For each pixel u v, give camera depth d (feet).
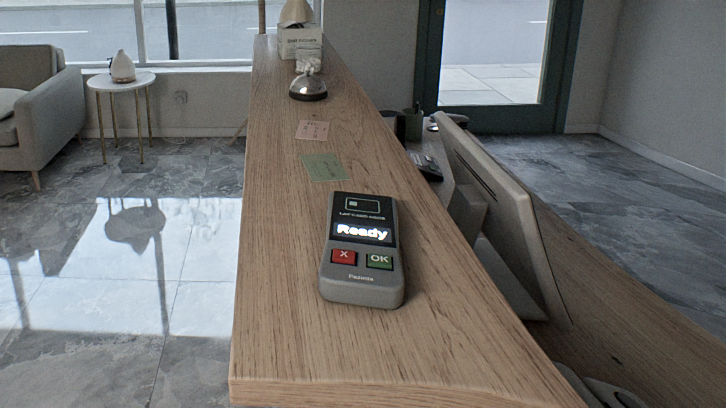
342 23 10.387
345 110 3.032
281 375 1.181
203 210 8.164
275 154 2.437
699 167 8.726
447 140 3.193
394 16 10.278
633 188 8.357
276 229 1.807
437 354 1.222
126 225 7.810
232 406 4.612
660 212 7.730
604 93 10.408
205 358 5.195
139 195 8.731
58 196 8.795
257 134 2.696
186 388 4.824
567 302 2.789
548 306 2.343
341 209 1.765
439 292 1.443
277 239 1.747
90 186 9.127
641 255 6.734
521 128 10.737
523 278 2.545
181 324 5.703
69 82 10.010
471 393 1.136
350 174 2.209
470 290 1.442
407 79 10.616
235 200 8.442
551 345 2.519
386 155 2.390
